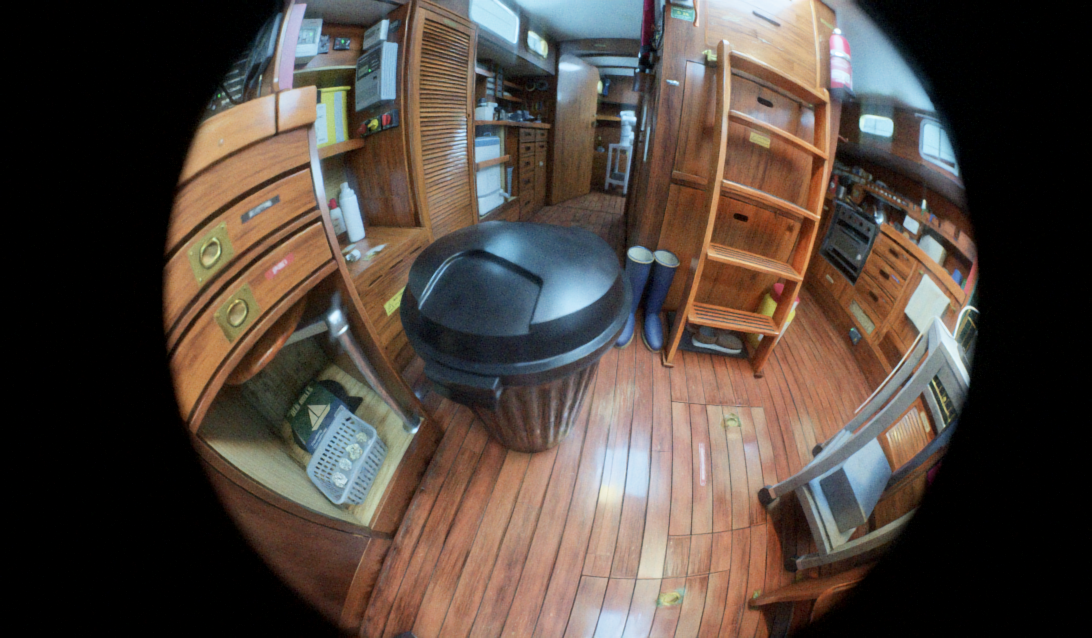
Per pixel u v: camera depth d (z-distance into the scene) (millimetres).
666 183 919
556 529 475
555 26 1282
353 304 341
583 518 506
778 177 751
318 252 246
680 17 479
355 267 628
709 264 1072
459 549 382
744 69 512
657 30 632
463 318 307
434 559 334
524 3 867
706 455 651
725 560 332
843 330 1100
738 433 702
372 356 446
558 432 583
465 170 1128
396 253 754
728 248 817
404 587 219
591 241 472
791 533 319
